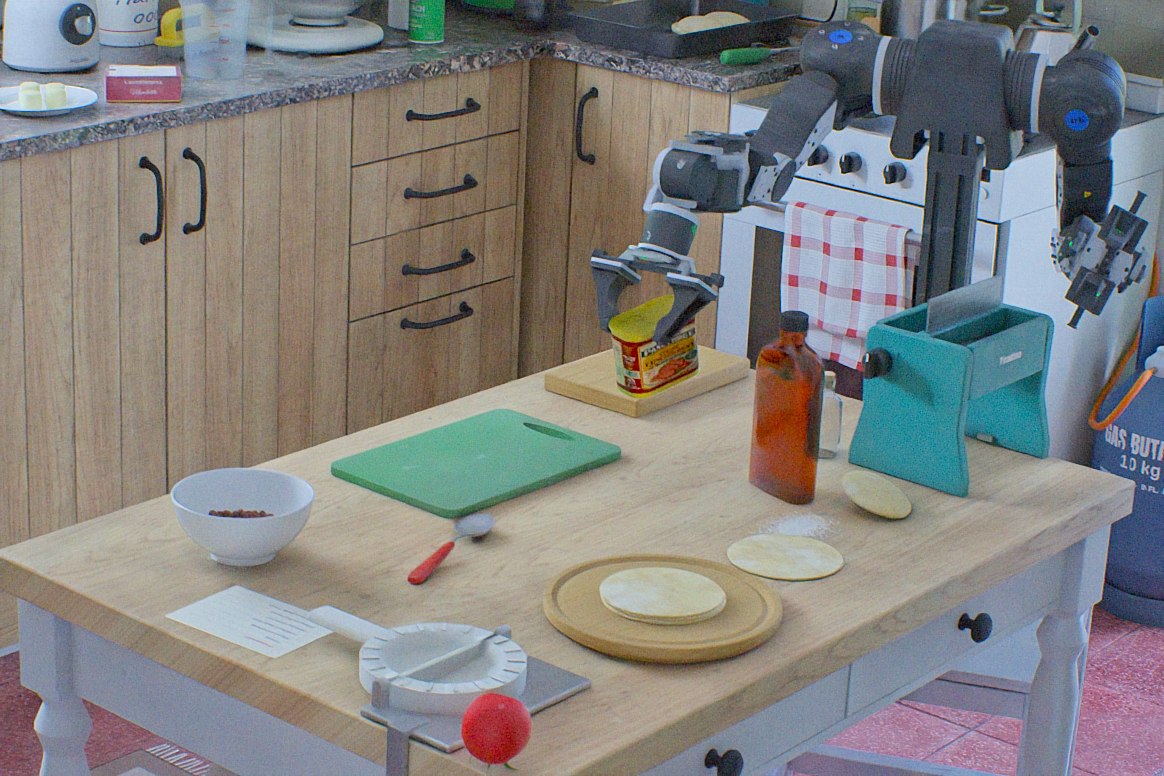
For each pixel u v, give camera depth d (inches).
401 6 186.99
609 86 185.19
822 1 198.48
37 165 154.23
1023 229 166.97
